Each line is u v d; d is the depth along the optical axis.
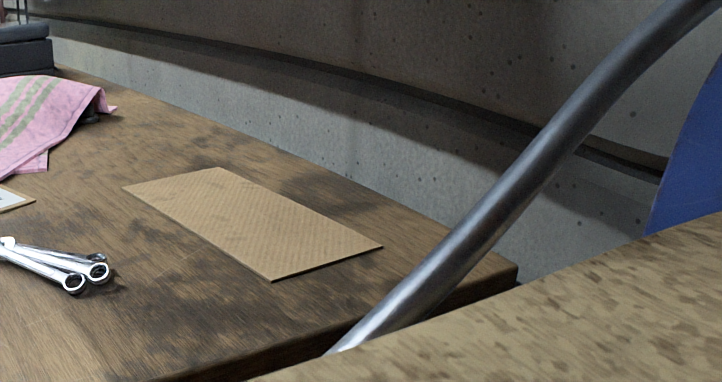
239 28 0.736
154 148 0.735
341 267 0.442
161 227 0.531
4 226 0.564
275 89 0.703
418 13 0.464
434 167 0.503
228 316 0.400
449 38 0.441
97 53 1.207
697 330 0.140
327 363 0.152
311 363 0.152
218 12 0.769
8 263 0.497
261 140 0.737
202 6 0.801
